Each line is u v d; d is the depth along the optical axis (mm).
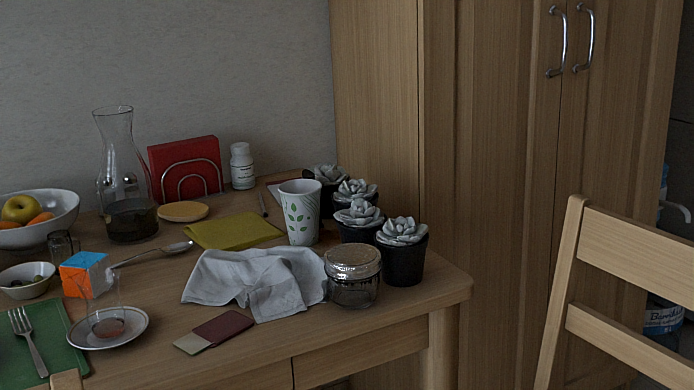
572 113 1524
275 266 1131
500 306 1607
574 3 1433
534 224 1575
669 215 2274
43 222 1233
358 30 1509
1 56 1350
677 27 1593
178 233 1360
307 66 1650
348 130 1656
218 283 1153
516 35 1391
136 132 1513
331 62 1675
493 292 1583
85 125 1461
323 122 1715
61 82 1414
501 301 1604
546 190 1559
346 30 1560
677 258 957
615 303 1800
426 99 1338
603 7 1477
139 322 1032
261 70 1601
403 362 1648
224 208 1472
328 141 1737
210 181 1533
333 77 1670
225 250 1265
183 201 1475
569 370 1804
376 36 1444
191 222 1409
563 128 1526
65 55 1402
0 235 1212
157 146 1473
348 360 1095
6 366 951
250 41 1568
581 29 1463
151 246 1310
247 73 1588
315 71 1663
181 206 1450
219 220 1366
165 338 1009
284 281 1098
